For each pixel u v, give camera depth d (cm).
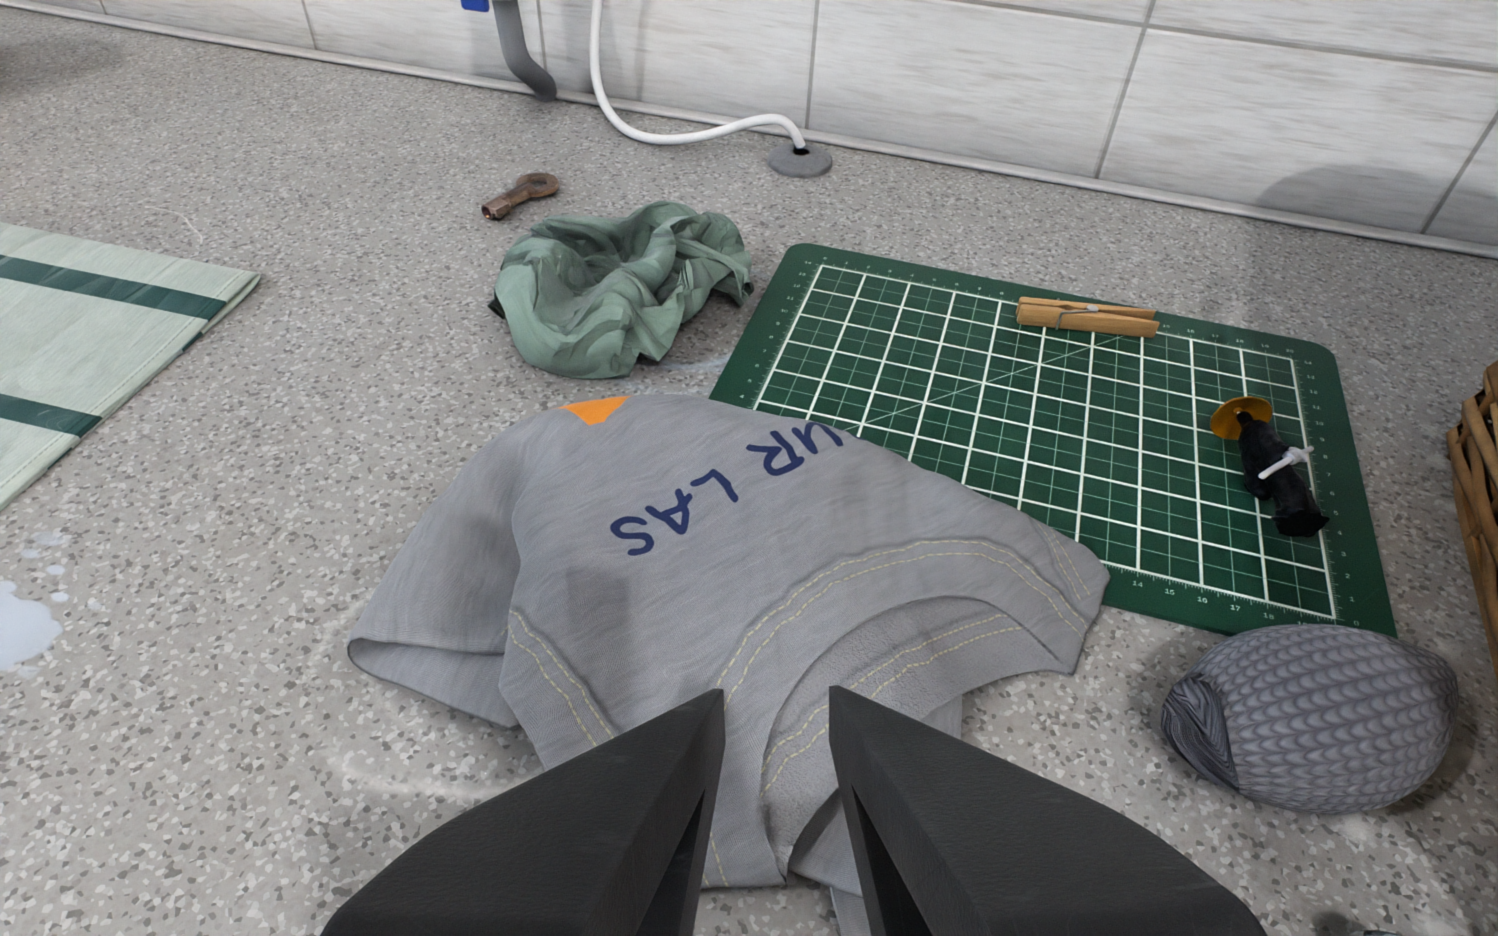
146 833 30.0
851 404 45.3
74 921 28.1
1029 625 35.5
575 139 64.7
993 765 10.1
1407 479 43.2
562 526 34.1
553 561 32.9
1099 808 8.7
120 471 41.2
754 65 64.3
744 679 30.9
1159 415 45.4
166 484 40.8
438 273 52.7
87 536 38.6
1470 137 54.4
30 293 49.6
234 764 31.7
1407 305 53.4
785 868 28.7
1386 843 30.9
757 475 35.8
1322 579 38.5
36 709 33.0
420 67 71.6
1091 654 35.9
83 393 44.3
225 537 38.7
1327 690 28.9
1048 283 53.8
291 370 46.4
